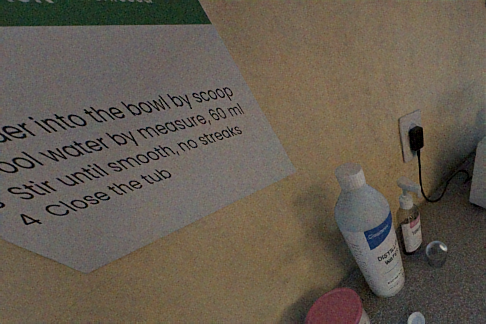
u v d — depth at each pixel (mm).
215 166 197
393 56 330
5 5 107
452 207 575
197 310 229
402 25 323
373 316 364
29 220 132
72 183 140
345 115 296
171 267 198
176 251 197
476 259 456
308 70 236
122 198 159
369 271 317
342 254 397
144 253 180
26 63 116
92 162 143
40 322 150
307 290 355
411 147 443
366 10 267
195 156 184
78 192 143
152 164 165
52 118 127
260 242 260
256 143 218
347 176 219
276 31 201
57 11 117
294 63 222
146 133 158
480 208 576
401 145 430
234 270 246
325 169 300
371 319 361
